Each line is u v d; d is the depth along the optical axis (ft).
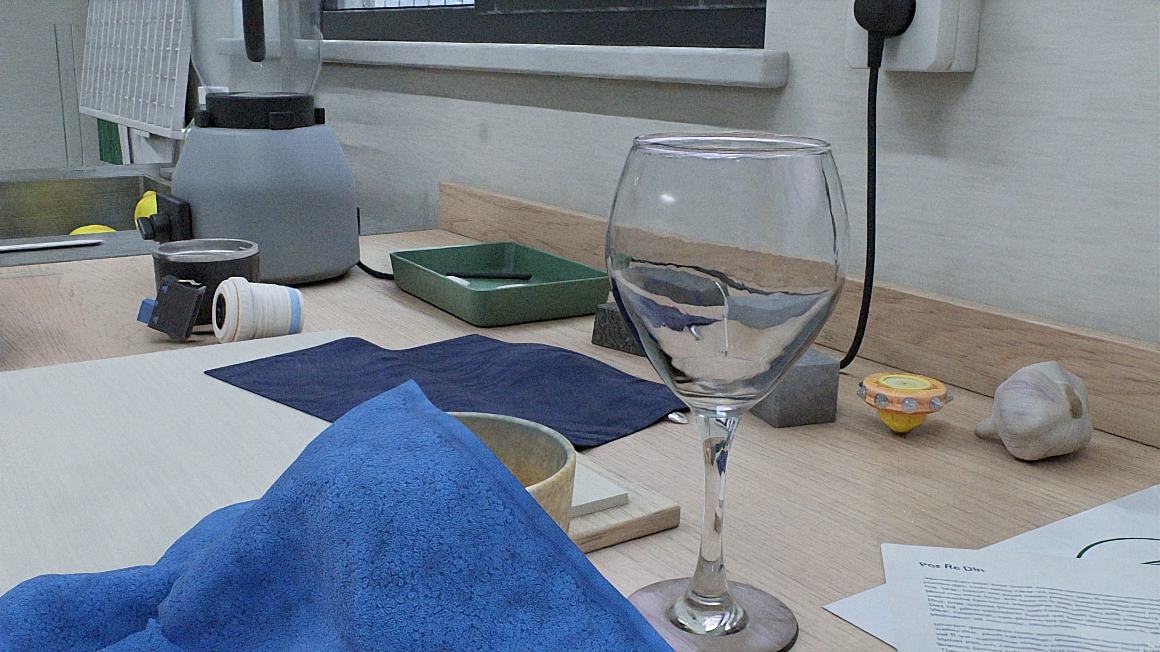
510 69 4.059
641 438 2.272
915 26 2.516
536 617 1.097
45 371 2.462
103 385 2.370
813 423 2.369
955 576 1.690
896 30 2.543
